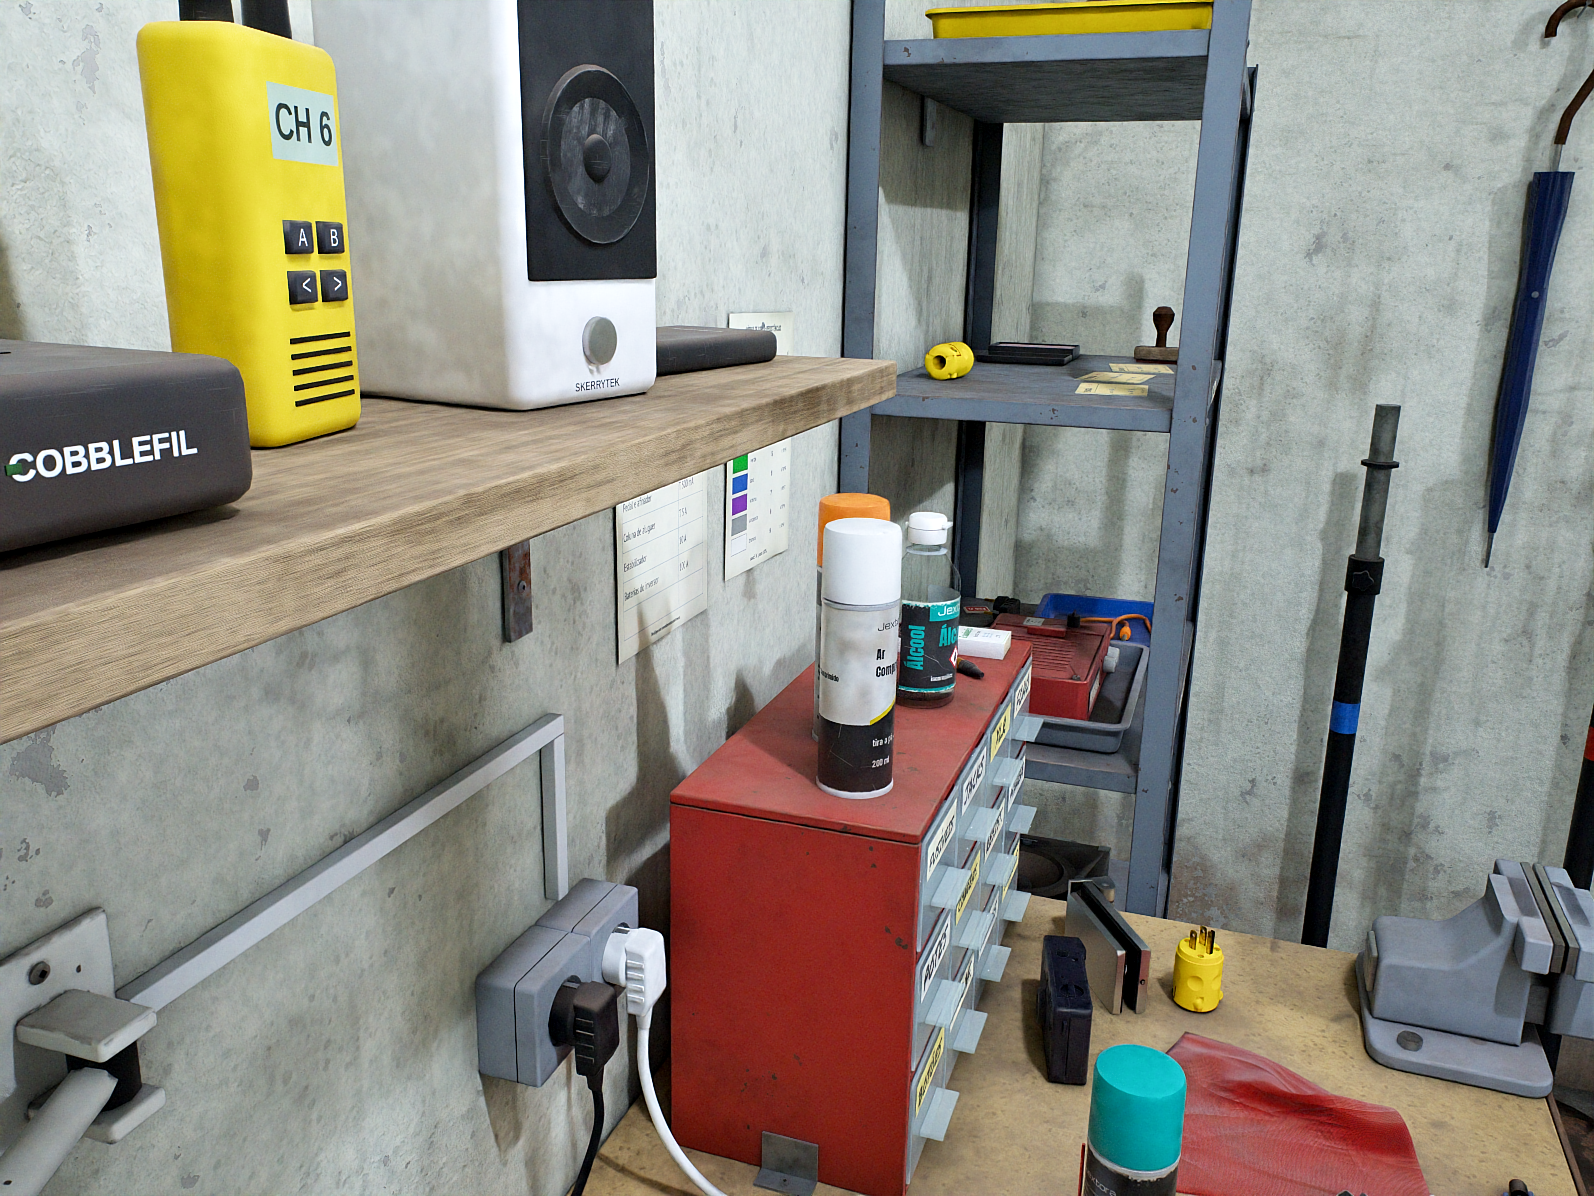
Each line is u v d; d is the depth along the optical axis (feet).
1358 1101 3.068
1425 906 7.706
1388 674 7.454
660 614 3.030
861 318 4.105
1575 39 6.451
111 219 1.498
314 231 1.263
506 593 2.364
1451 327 6.924
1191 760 7.951
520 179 1.461
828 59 3.764
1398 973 3.442
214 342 1.203
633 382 1.698
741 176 3.239
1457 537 7.161
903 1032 2.742
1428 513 7.179
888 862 2.656
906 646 3.277
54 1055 1.524
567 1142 2.879
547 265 1.507
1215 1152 3.031
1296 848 7.872
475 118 1.453
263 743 1.823
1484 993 3.382
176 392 0.869
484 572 2.312
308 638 1.888
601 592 2.751
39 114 1.401
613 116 1.573
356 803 2.035
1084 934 3.720
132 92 1.509
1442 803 7.531
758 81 3.281
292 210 1.224
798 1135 2.897
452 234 1.506
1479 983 3.379
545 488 1.191
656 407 1.612
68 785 1.523
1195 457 3.875
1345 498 7.299
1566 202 6.530
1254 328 7.239
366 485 1.075
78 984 1.544
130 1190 1.684
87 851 1.559
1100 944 3.616
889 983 2.725
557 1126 2.823
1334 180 6.935
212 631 0.820
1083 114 5.244
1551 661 7.161
